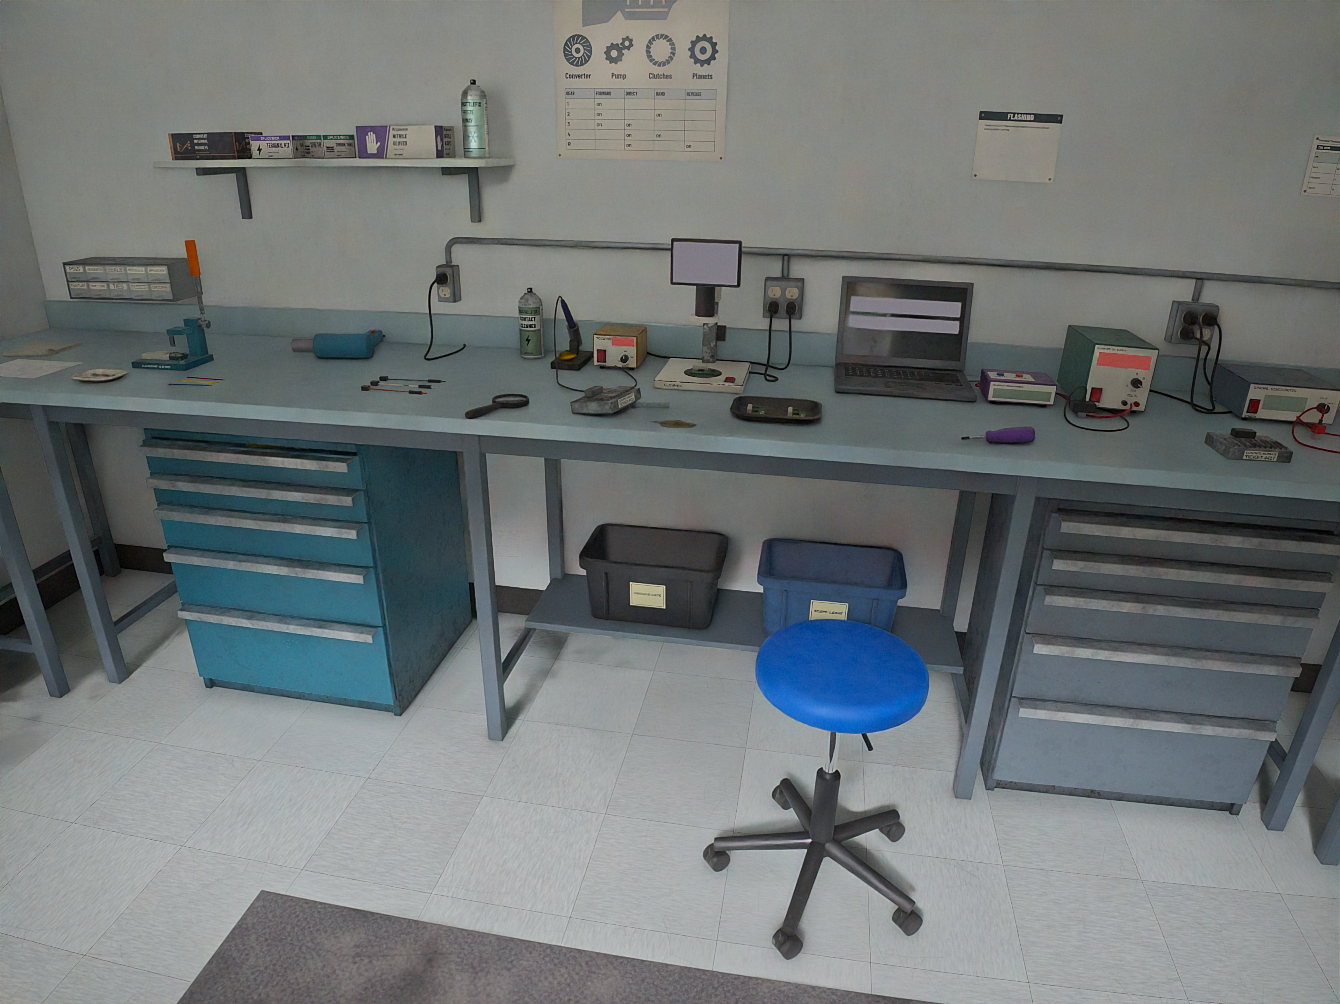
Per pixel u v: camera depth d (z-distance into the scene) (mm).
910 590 2566
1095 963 1624
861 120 2087
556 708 2370
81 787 2011
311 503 2070
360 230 2415
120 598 2863
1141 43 1913
